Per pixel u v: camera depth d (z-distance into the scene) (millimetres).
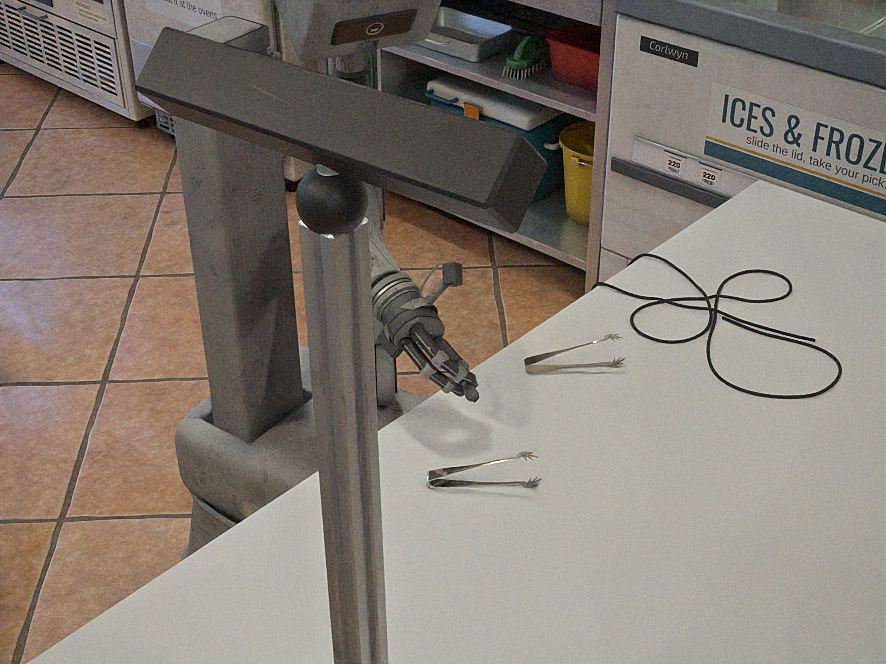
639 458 1404
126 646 1180
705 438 1432
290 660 1165
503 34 3042
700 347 1583
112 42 3731
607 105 2728
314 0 1482
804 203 1899
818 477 1375
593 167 2830
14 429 2666
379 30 1576
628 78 2489
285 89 459
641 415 1468
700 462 1397
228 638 1188
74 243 3321
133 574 2308
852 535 1299
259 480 1814
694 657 1165
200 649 1177
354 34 1563
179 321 3008
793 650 1171
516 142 412
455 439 1434
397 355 1458
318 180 470
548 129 3141
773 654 1167
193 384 2796
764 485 1365
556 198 3238
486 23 3130
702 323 1629
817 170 2287
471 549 1285
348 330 502
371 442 542
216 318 1772
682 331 1614
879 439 1429
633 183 2593
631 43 2449
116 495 2489
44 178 3635
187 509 2454
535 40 2965
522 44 2928
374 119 438
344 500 549
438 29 3209
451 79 3255
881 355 1567
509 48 3103
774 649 1172
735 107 2349
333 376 513
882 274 1727
